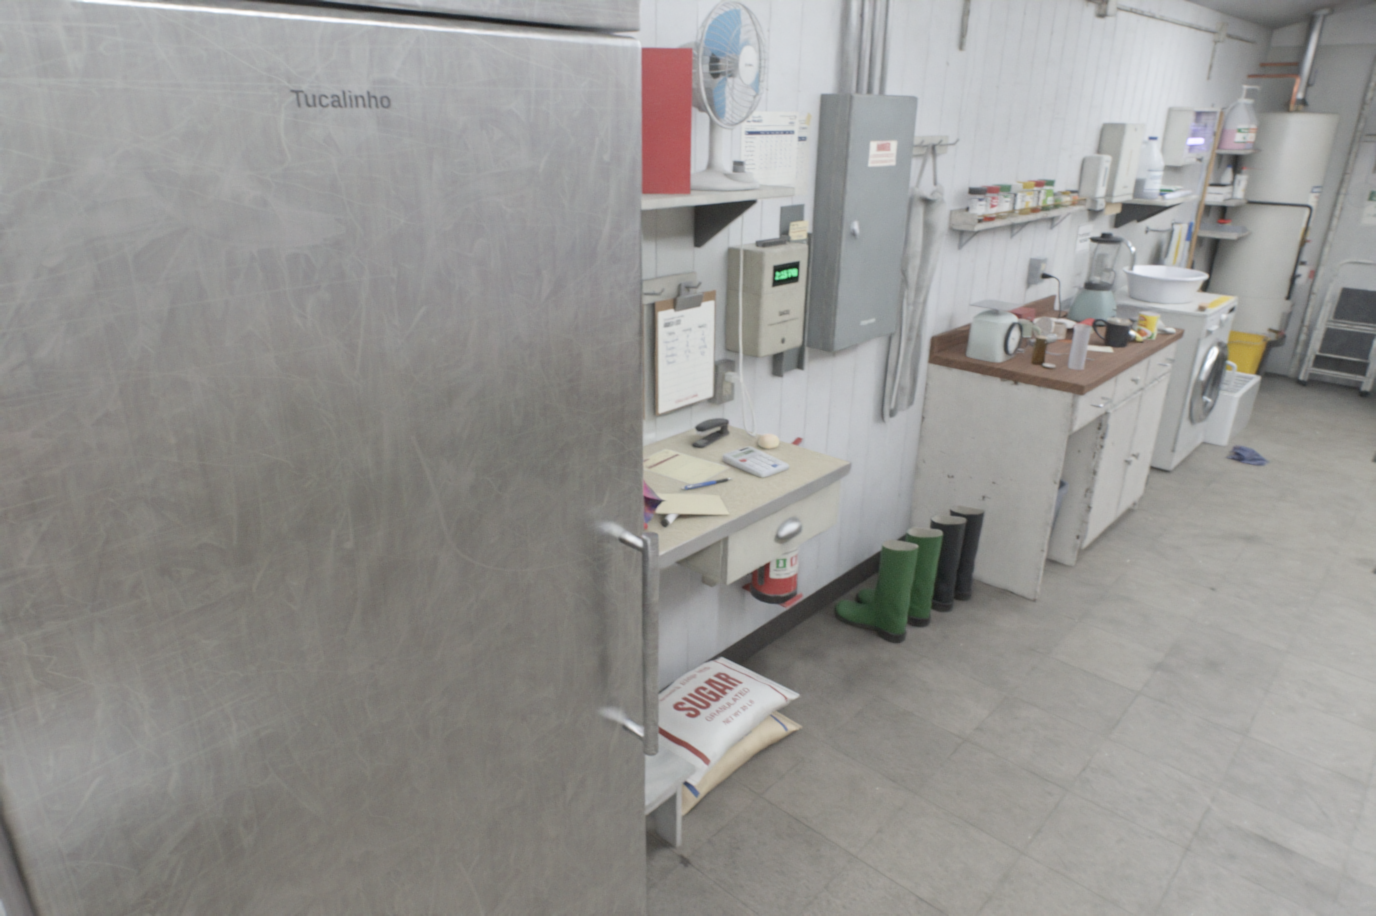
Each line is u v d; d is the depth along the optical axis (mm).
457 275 865
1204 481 4522
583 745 1201
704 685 2549
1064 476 3572
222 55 665
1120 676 2942
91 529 684
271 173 713
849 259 2629
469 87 822
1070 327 3784
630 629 1211
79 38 600
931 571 3120
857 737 2639
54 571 672
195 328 701
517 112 867
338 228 765
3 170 588
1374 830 2318
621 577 1168
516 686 1075
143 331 675
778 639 3122
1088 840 2275
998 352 3288
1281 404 5752
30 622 669
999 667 2981
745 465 2167
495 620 1021
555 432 1014
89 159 621
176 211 670
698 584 2685
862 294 2735
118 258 650
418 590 929
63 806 722
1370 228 5863
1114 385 3348
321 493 819
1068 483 3568
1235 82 5584
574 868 1259
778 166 2441
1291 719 2742
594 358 1029
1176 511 4175
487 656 1027
